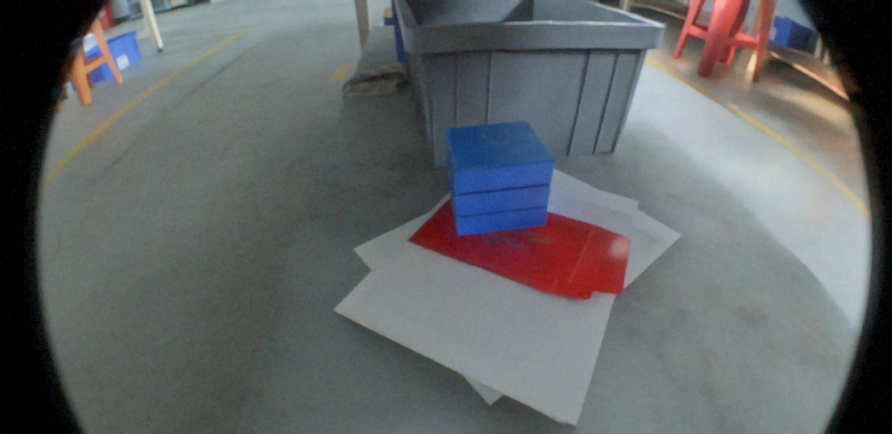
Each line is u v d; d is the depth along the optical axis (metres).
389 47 1.169
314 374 0.303
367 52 1.126
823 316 0.330
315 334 0.334
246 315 0.583
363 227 0.453
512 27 0.430
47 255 0.696
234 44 2.270
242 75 1.660
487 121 0.520
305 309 0.356
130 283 0.635
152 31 2.245
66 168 1.032
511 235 0.394
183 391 0.477
